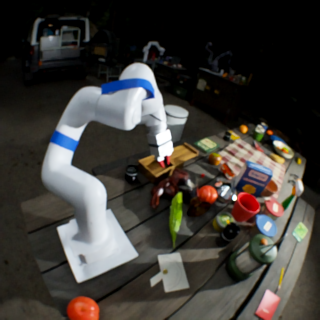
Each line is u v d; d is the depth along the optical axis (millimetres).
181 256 545
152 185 788
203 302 424
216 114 4167
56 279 395
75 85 4087
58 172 350
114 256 495
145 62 4370
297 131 4453
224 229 567
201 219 685
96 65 6774
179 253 551
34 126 2286
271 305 622
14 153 1755
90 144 2197
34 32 2660
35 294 783
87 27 3430
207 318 382
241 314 605
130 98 352
